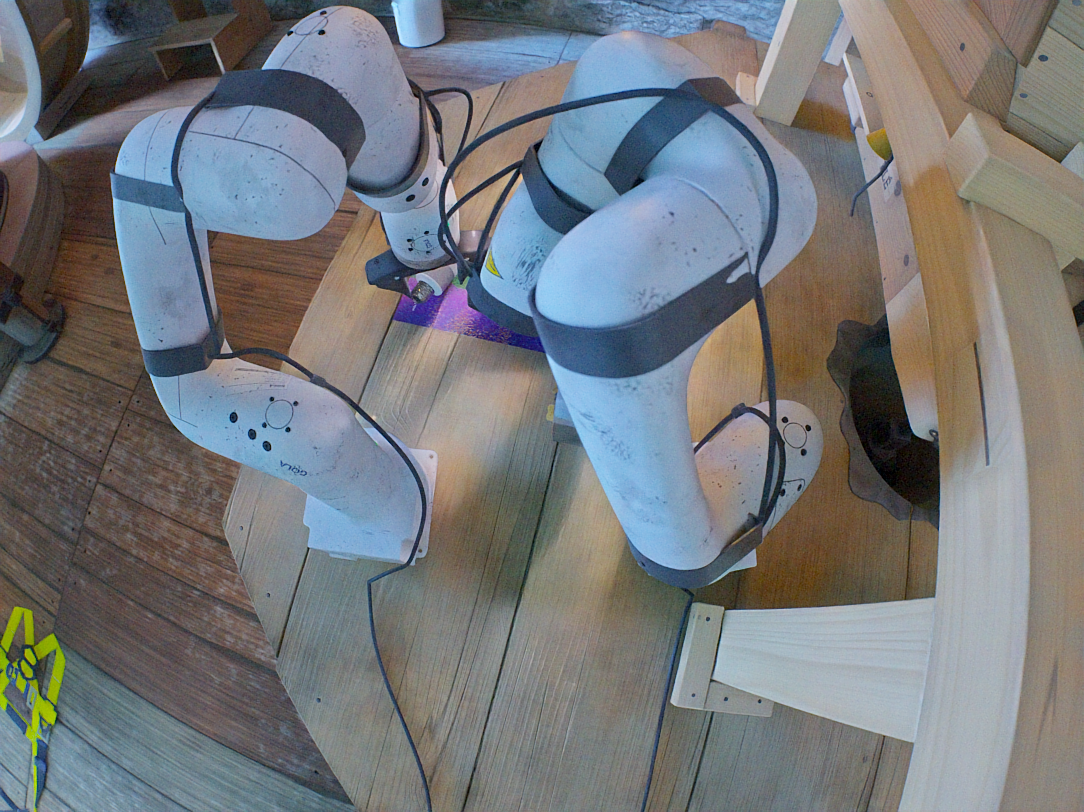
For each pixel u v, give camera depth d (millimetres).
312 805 920
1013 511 180
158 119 242
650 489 263
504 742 505
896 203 665
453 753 498
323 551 549
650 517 282
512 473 626
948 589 212
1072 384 197
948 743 167
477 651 545
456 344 691
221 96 239
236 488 609
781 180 230
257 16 1950
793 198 232
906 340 610
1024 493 176
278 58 238
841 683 281
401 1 1729
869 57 396
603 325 211
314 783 946
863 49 409
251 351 361
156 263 294
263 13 1979
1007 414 198
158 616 1073
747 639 459
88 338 1386
